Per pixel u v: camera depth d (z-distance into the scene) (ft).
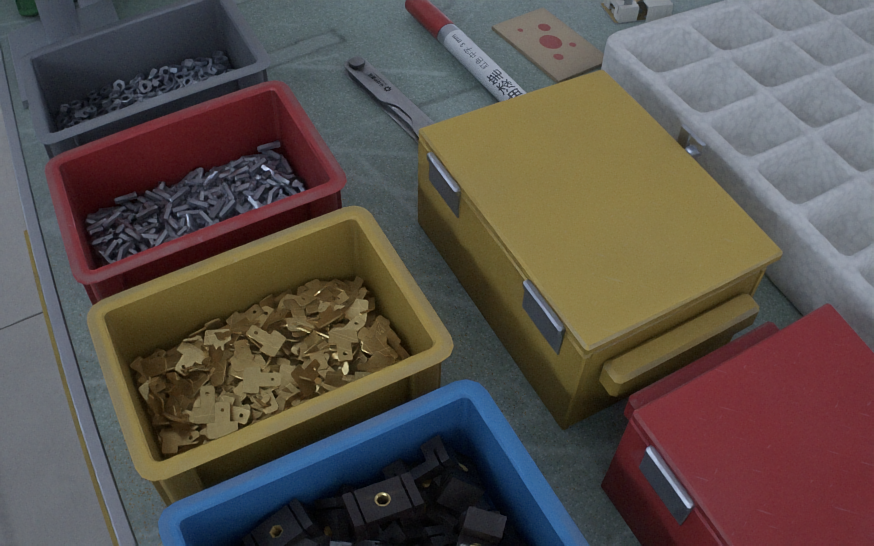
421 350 1.149
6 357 4.131
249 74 1.416
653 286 1.118
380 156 1.571
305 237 1.194
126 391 1.021
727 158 1.388
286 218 1.257
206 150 1.414
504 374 1.282
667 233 1.178
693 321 1.143
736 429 0.983
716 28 1.692
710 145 1.413
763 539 0.893
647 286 1.118
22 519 3.577
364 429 0.999
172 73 1.612
